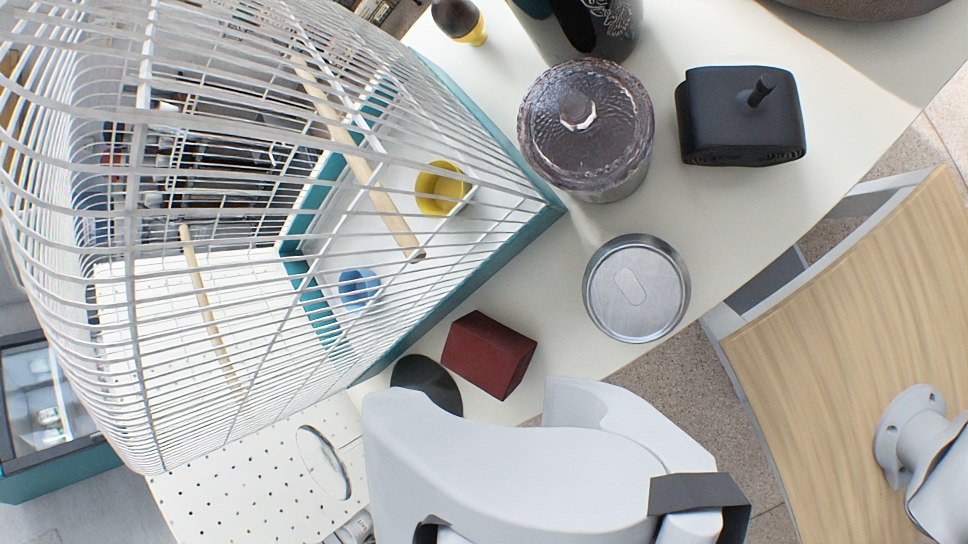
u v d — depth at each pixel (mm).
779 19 172
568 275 301
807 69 171
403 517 72
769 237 214
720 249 236
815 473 216
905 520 140
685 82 185
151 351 75
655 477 59
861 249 188
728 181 225
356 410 477
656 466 63
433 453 71
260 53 71
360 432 457
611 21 189
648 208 260
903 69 116
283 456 348
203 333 357
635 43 228
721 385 844
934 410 128
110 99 739
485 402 361
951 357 128
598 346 295
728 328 287
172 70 894
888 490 161
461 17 254
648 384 954
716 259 238
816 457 217
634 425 85
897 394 167
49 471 482
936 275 140
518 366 285
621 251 168
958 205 117
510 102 304
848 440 198
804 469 223
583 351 302
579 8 172
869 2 94
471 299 352
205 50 52
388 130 366
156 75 849
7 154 430
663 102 240
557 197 287
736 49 200
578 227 291
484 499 55
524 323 327
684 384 900
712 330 313
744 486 809
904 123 129
